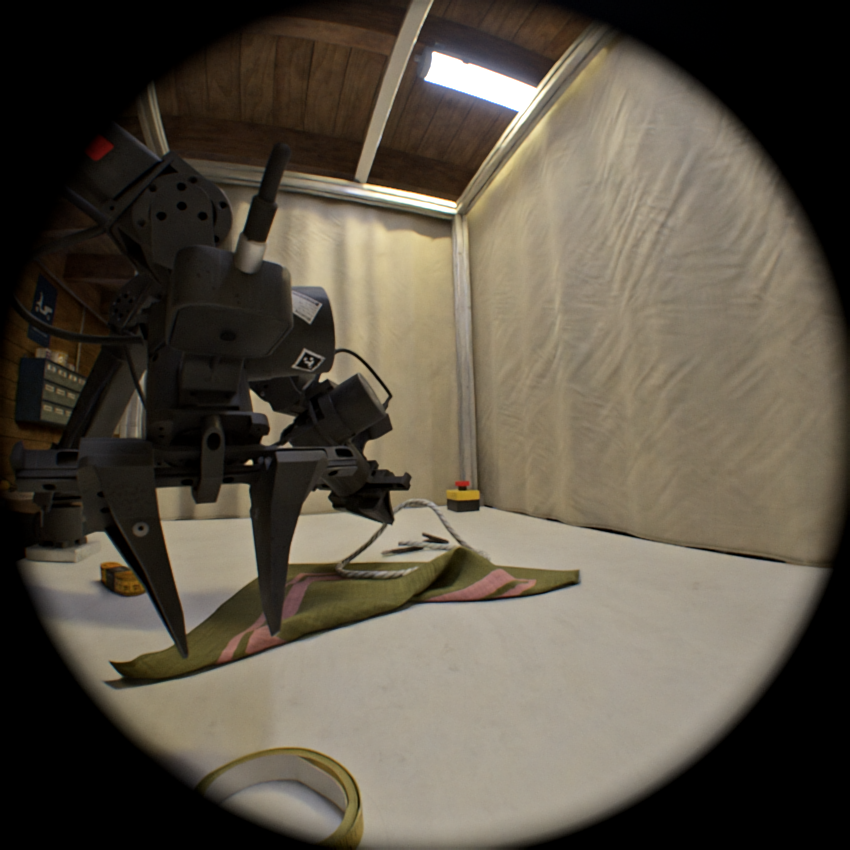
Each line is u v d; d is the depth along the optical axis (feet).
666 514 1.834
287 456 0.603
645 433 1.988
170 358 0.627
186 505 3.015
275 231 3.473
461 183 5.315
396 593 1.179
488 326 3.713
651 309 1.939
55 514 1.519
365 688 0.720
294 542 2.148
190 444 0.601
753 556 2.282
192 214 0.680
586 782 0.443
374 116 2.827
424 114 4.413
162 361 0.628
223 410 0.602
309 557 1.802
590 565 1.536
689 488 1.727
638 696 0.636
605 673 0.730
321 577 1.464
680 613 0.983
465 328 3.891
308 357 0.816
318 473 0.673
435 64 3.046
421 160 5.126
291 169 4.578
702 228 1.650
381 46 3.009
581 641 0.884
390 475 1.625
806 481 1.220
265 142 4.375
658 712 0.578
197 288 0.424
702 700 0.583
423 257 4.001
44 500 1.481
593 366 2.412
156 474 0.553
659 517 1.877
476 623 1.029
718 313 1.609
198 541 2.134
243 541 2.165
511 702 0.660
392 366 3.765
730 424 1.568
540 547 1.899
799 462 1.257
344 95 4.075
